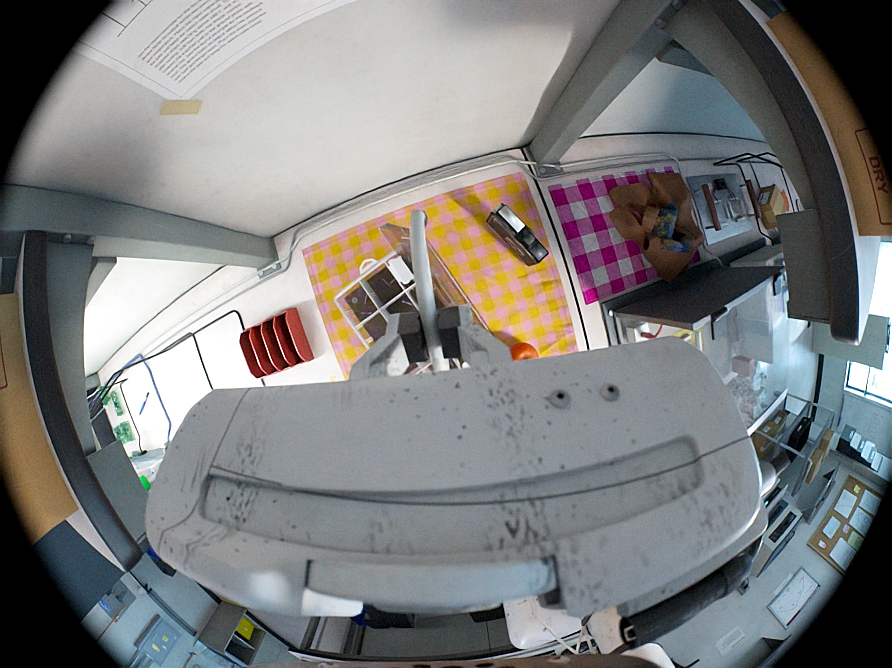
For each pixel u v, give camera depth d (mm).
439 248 541
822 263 73
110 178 122
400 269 323
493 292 553
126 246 182
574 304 557
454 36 187
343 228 535
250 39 106
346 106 258
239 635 1536
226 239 376
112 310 350
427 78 252
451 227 536
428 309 121
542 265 546
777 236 515
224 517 54
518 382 79
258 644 1576
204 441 71
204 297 547
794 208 506
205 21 62
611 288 552
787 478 1034
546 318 560
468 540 51
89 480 73
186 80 103
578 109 302
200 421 78
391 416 76
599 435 62
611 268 547
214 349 563
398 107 296
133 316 458
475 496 59
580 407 70
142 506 123
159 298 481
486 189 527
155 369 570
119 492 104
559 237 540
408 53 200
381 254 542
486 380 82
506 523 53
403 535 53
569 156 517
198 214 308
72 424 75
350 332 560
